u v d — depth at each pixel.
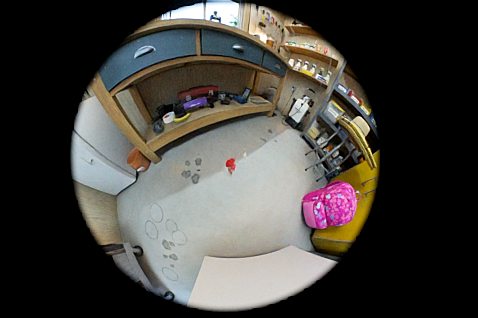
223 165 0.616
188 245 0.272
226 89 0.907
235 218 0.413
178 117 0.500
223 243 0.308
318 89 0.375
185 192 0.488
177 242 0.269
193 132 0.805
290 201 0.448
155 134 0.452
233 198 0.488
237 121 0.934
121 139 0.326
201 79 0.632
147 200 0.394
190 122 0.533
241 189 0.522
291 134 0.911
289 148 0.751
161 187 0.480
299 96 0.754
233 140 0.756
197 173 0.572
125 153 0.368
